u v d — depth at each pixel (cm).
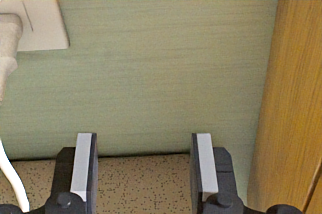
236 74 51.8
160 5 44.2
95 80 52.0
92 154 26.3
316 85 32.7
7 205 23.7
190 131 59.8
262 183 57.1
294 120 39.5
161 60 49.8
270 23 46.2
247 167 66.9
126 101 54.9
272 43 47.2
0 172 62.6
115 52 48.7
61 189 25.2
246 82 52.9
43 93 53.4
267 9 44.9
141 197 61.1
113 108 55.8
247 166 66.7
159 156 62.6
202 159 26.2
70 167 26.3
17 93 53.3
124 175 62.0
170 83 52.7
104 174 62.1
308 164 35.7
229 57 49.7
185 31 46.8
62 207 23.6
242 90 53.9
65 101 54.6
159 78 52.0
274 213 23.6
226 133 60.3
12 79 51.5
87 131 59.3
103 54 48.9
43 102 54.7
